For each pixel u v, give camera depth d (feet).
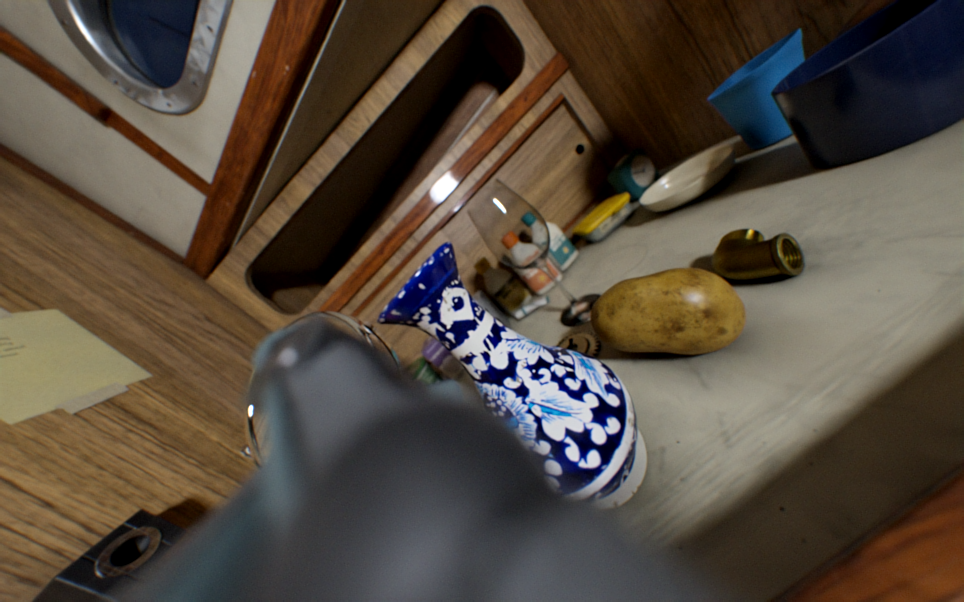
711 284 0.474
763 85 0.819
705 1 0.950
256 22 1.076
